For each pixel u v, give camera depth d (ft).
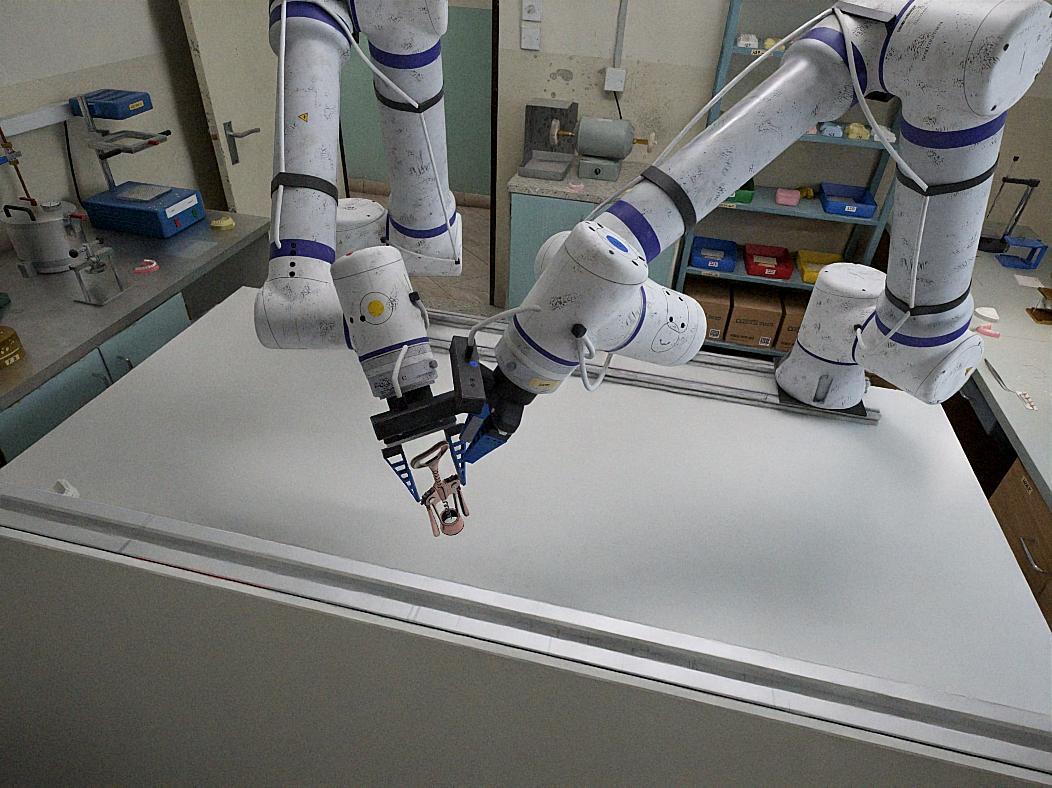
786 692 0.988
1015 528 5.042
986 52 2.572
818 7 8.263
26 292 5.748
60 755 1.818
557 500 4.062
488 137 14.890
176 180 8.511
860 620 3.453
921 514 4.117
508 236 9.235
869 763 0.959
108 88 7.270
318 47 3.334
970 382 6.115
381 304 2.773
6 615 1.349
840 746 0.951
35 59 6.403
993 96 2.683
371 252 2.772
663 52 8.942
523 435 4.559
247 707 1.344
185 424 4.479
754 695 0.982
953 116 2.855
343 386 4.925
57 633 1.343
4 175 6.299
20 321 5.356
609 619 1.077
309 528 3.782
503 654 1.016
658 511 4.027
